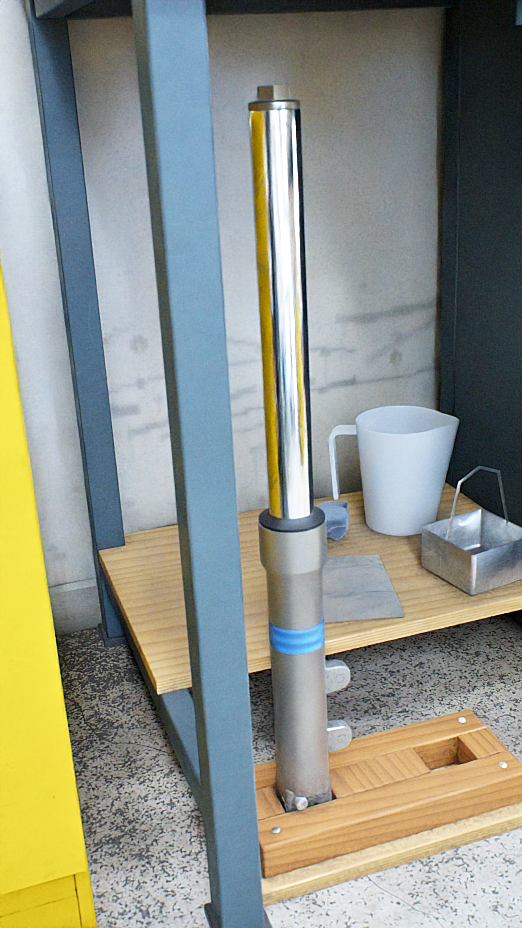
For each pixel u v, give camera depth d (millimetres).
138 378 1342
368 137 1338
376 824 962
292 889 933
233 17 1230
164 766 1131
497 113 1218
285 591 887
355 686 1262
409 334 1456
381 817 961
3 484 723
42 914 884
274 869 937
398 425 1379
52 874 849
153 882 966
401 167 1367
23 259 1242
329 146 1324
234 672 795
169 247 666
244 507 1459
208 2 1158
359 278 1401
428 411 1353
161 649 1089
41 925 888
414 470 1285
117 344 1317
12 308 1257
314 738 946
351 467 1497
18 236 1231
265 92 750
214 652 783
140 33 633
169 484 1408
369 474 1312
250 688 1270
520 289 1233
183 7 620
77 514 1377
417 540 1313
